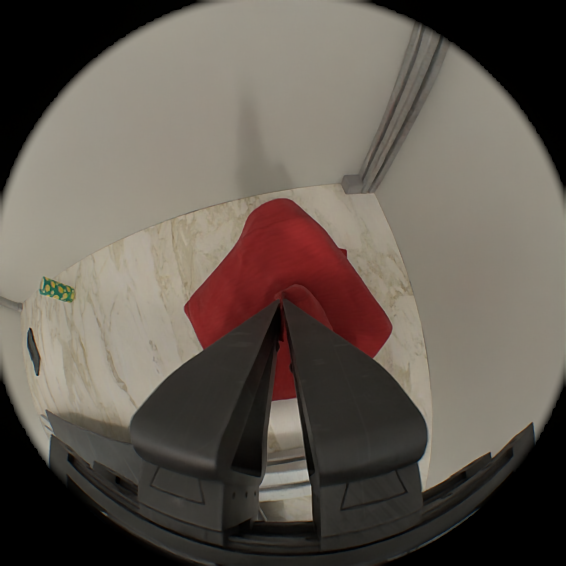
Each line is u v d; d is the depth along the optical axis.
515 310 0.068
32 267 0.136
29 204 0.062
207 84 0.079
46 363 0.161
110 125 0.072
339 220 0.214
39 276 0.166
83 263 0.203
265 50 0.062
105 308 0.190
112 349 0.179
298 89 0.099
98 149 0.084
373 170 0.179
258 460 0.052
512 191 0.052
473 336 0.112
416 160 0.133
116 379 0.171
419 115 0.100
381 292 0.197
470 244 0.106
